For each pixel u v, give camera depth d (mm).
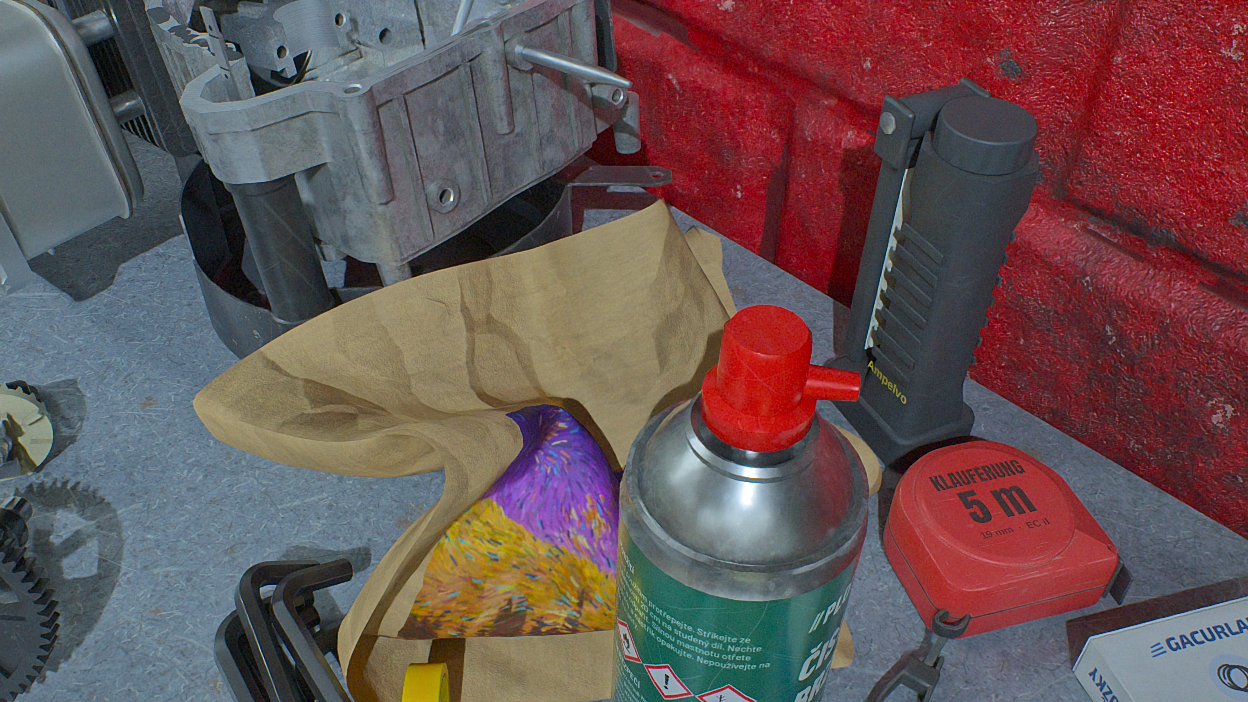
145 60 529
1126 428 532
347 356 436
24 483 487
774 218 659
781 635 274
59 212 504
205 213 569
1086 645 418
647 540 272
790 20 564
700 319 521
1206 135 442
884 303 500
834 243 611
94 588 447
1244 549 477
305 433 377
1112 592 440
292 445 381
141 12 510
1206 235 458
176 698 412
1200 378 489
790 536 260
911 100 435
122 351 552
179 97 492
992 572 416
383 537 470
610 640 431
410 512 480
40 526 470
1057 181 508
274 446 390
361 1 561
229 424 395
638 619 291
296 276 442
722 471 259
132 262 606
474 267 482
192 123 400
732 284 605
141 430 513
